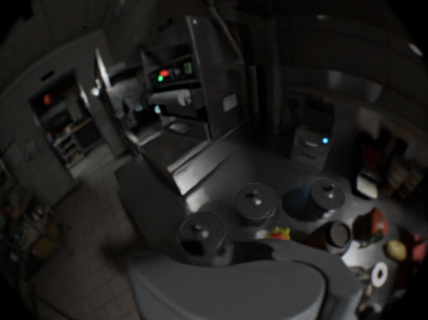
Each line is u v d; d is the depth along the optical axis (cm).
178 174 37.0
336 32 20.9
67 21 58.2
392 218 13.5
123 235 123.7
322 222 24.9
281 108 52.5
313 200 23.2
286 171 40.9
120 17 92.4
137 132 105.6
